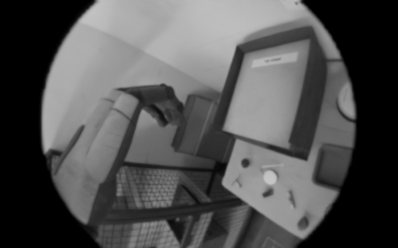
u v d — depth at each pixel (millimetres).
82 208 65
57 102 700
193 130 1181
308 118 338
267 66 425
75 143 83
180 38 653
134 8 503
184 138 1161
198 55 775
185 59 882
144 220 549
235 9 389
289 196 412
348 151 307
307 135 358
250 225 1155
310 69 299
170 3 438
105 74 833
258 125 401
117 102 93
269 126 374
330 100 393
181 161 1283
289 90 353
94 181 74
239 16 412
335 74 389
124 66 889
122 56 870
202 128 1211
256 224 1118
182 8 449
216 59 756
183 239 714
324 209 326
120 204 747
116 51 843
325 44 368
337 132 359
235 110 484
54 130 710
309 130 362
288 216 403
